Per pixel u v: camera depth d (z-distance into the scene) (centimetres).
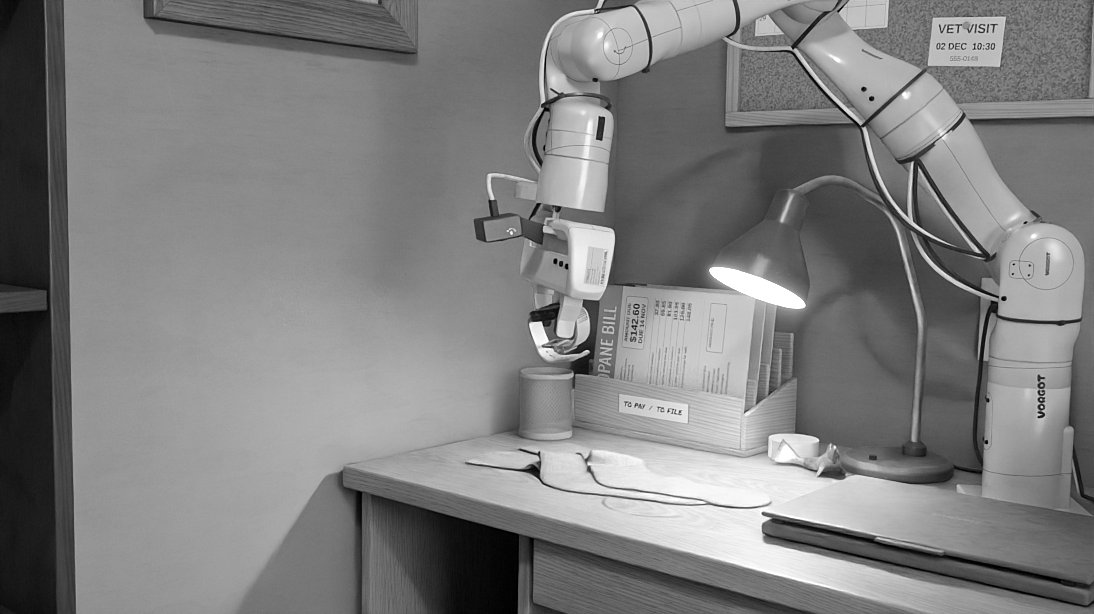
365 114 158.4
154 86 134.7
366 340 161.4
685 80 190.4
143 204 134.7
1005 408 136.8
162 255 137.0
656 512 136.3
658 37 124.8
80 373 130.4
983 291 141.5
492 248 179.0
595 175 123.6
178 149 137.6
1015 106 155.0
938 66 162.1
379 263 162.2
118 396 134.1
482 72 174.7
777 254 140.1
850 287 173.6
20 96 102.8
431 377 171.3
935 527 121.7
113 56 130.6
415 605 166.1
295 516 154.4
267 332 148.9
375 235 161.3
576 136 122.7
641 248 198.1
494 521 139.0
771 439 169.3
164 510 139.6
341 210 156.5
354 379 160.3
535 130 129.3
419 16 164.4
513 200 181.8
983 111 157.8
